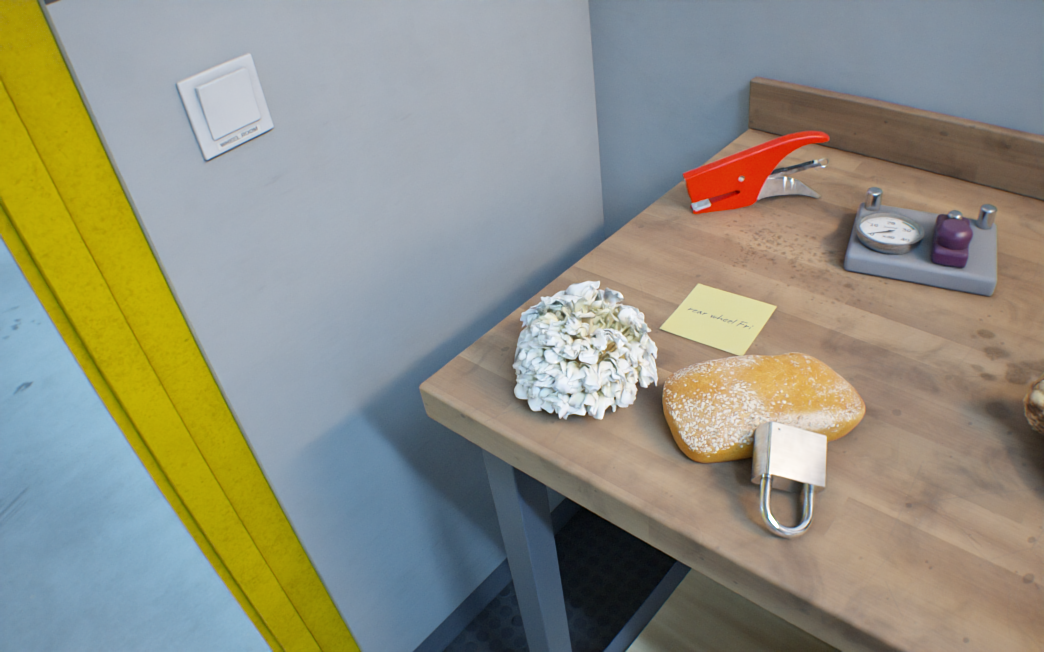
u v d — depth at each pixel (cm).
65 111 61.0
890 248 69.0
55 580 161.4
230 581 96.4
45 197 61.5
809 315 67.6
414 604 127.6
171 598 155.2
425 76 89.1
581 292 61.1
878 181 84.9
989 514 48.9
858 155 90.3
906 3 78.5
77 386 217.1
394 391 104.9
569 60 108.2
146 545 167.3
